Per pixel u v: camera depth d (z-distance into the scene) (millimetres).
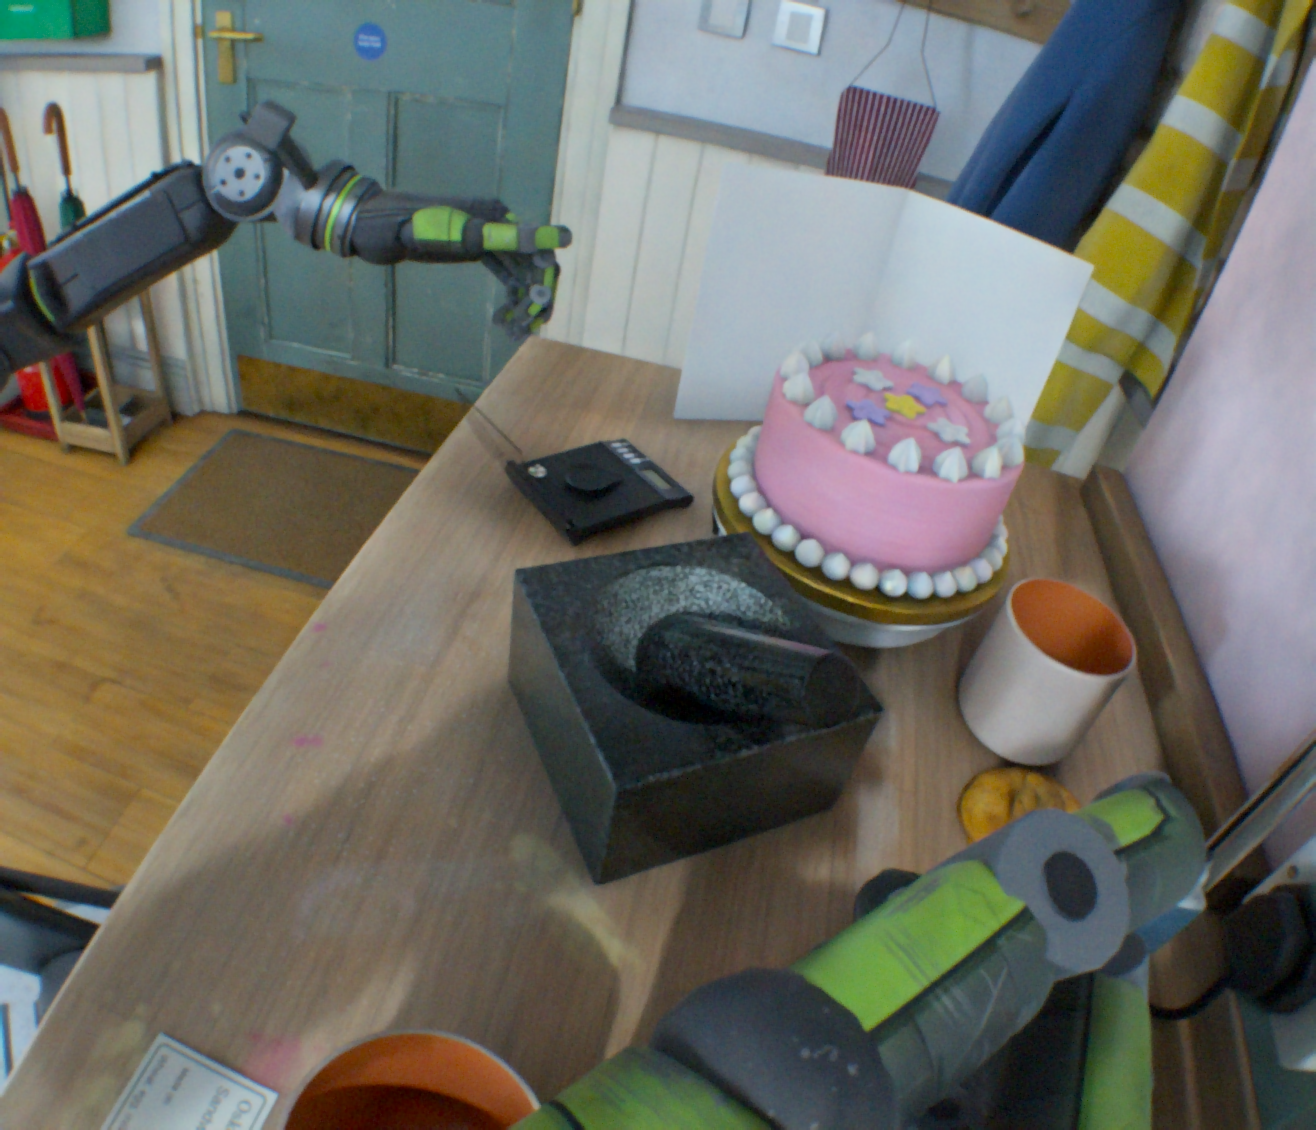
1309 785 207
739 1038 59
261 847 348
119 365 2065
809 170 1485
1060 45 967
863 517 452
